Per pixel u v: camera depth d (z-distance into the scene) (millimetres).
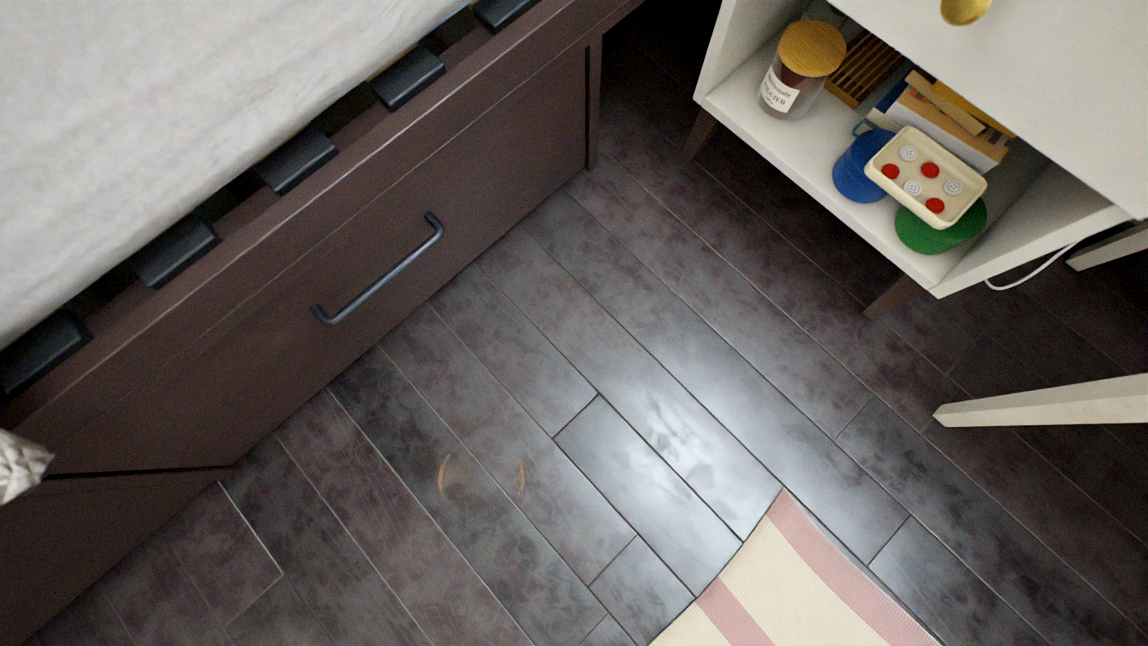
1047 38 331
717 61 597
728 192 803
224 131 370
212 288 423
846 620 632
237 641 645
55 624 655
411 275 656
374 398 726
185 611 656
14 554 495
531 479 691
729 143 827
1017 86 363
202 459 617
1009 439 691
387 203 507
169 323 417
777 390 716
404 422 715
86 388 405
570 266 775
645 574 656
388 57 429
